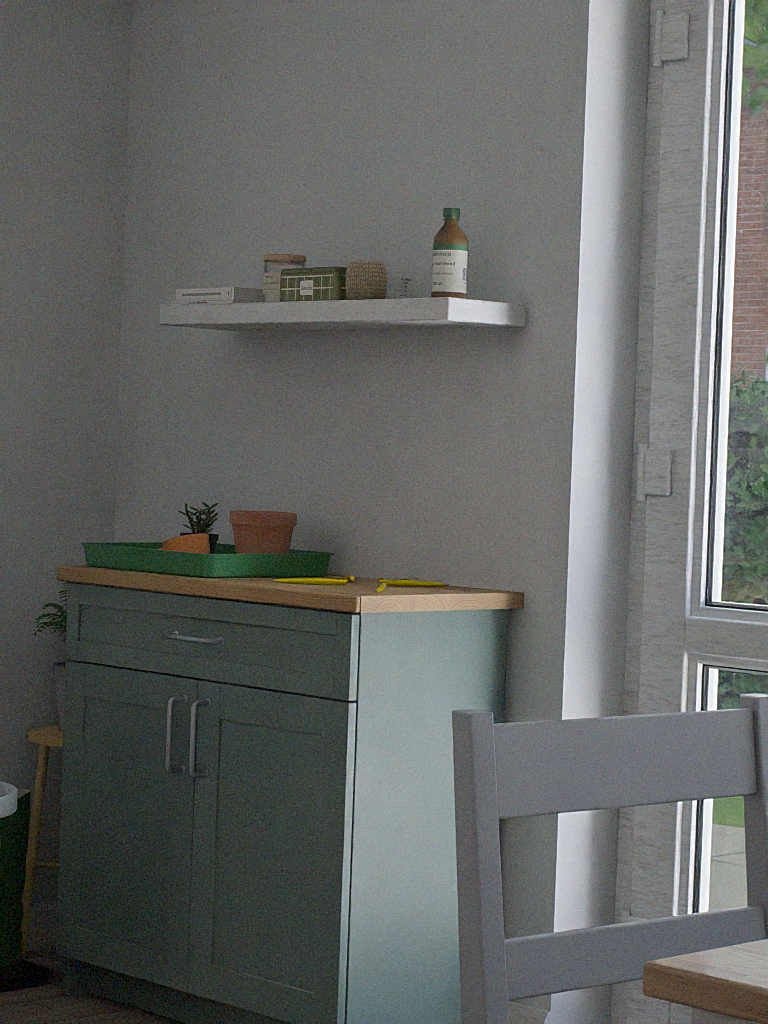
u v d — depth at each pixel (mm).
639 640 4349
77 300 5101
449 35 4479
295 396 4780
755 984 1575
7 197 4968
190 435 5014
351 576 4411
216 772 4324
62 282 5073
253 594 4236
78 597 4621
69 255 5082
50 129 5034
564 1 4274
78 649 4620
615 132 4294
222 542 4937
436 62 4503
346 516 4671
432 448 4504
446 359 4479
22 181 4991
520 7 4350
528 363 4330
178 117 5049
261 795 4244
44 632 5082
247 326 4690
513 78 4361
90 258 5120
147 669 4468
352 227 4664
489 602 4270
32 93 4999
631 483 4367
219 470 4946
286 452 4798
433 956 4242
